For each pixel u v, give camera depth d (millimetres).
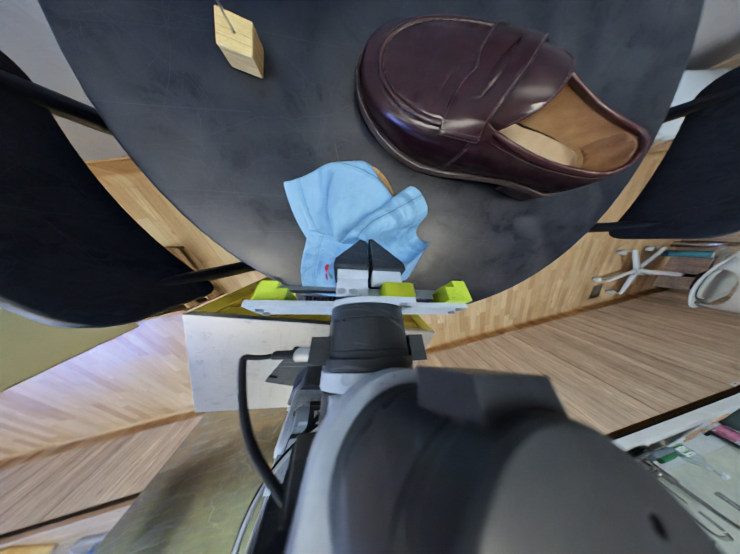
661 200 415
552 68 118
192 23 130
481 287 309
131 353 954
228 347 286
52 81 319
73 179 223
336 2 138
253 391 343
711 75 569
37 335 526
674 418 698
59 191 210
